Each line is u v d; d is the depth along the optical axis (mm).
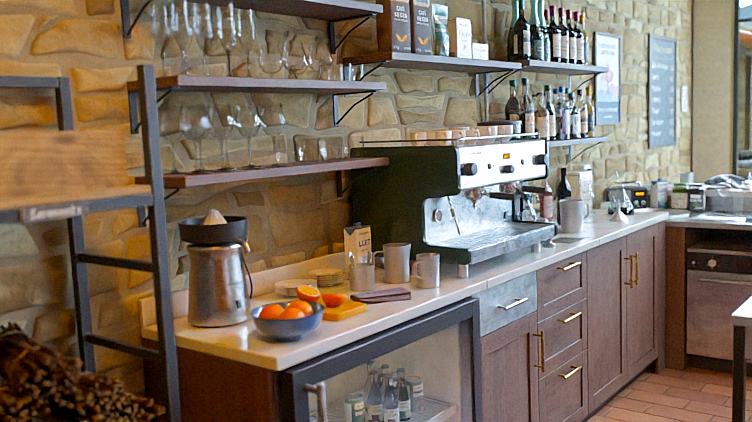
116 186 1659
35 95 1902
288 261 2627
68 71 1969
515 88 3927
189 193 2284
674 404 3752
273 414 1843
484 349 2625
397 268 2581
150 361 2137
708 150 6410
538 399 2985
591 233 3529
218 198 2370
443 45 2983
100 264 1886
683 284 4173
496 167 2747
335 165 2437
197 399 2016
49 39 1915
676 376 4153
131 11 2101
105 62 2053
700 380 4075
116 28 2075
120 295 2119
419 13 2856
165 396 1758
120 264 1828
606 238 3448
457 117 3473
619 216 3895
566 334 3195
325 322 2107
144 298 2173
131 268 1800
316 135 2733
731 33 6204
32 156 1516
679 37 6088
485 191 2874
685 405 3735
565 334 3187
